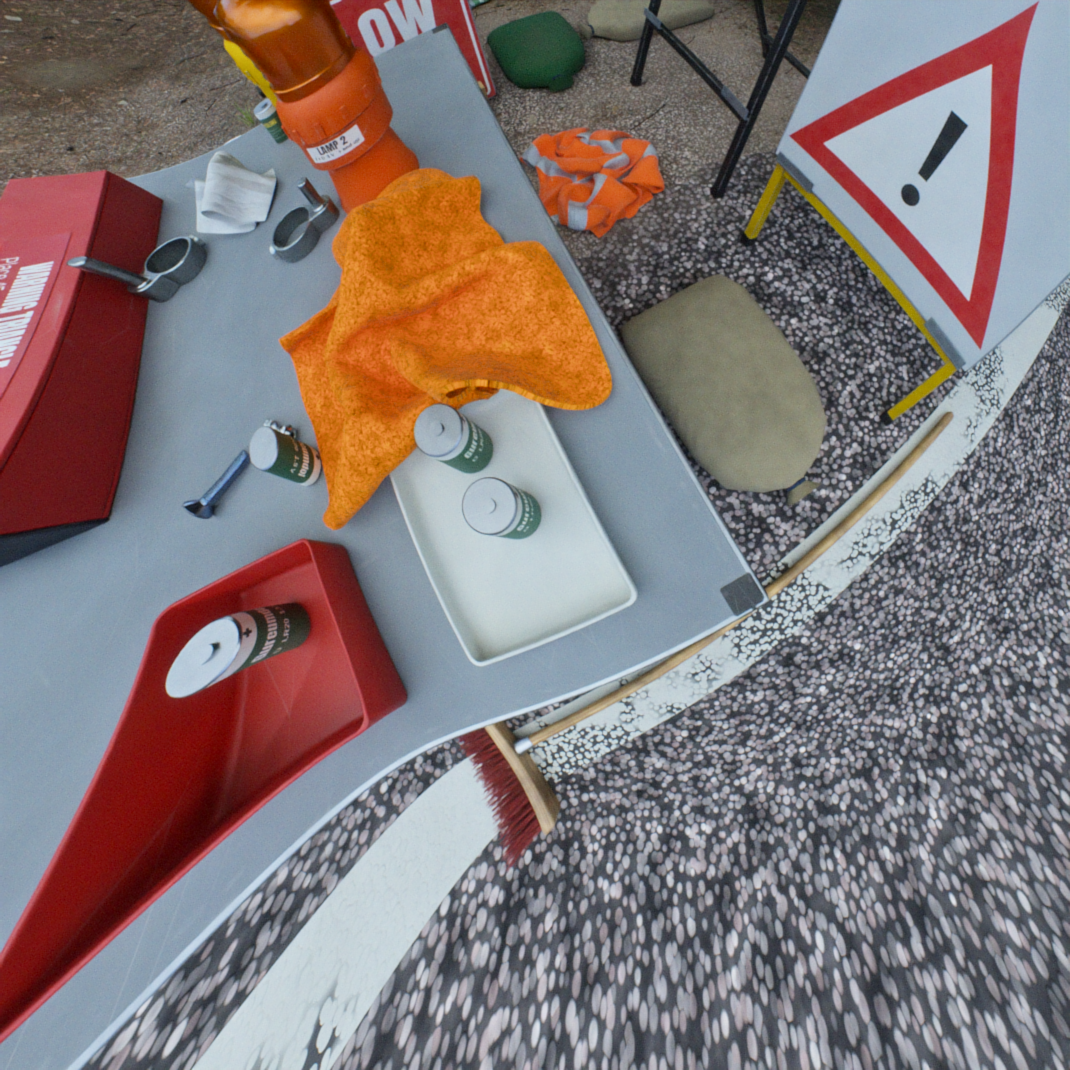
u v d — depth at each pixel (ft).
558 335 1.191
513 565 0.977
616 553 0.957
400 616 0.919
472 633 0.902
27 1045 0.713
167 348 1.234
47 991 0.619
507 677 0.869
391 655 0.872
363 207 1.050
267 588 0.912
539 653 0.898
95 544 0.976
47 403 1.015
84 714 0.842
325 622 0.886
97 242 1.275
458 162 1.494
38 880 0.767
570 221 4.001
